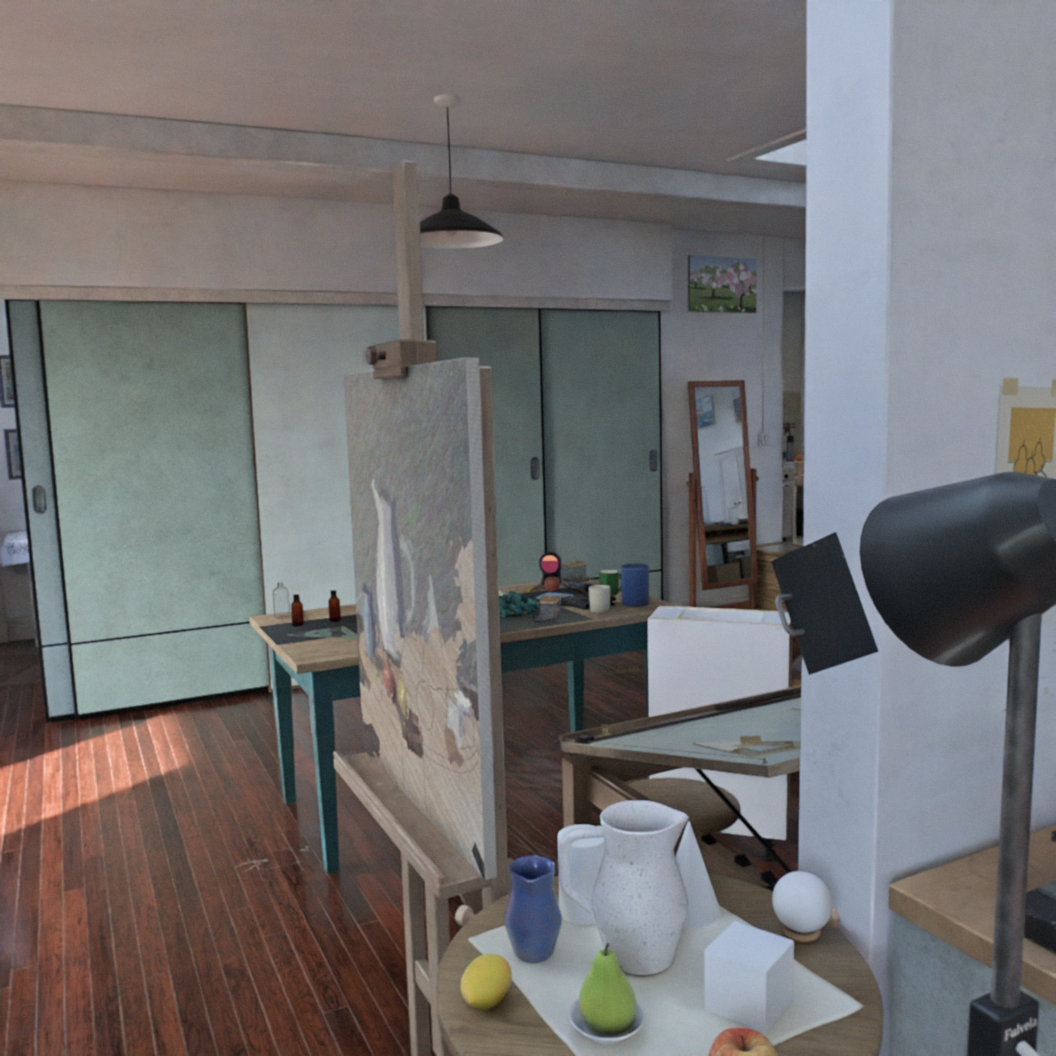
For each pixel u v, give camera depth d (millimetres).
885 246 1176
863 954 1314
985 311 1262
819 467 1314
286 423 5024
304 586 5164
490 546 1497
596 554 6051
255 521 5039
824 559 752
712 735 1940
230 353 4887
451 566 1480
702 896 1319
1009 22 1226
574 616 3480
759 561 6380
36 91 3123
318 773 3071
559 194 4972
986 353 1272
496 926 1333
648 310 6023
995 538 655
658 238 5853
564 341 5782
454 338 5428
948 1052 1209
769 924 1316
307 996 2462
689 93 3375
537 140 3934
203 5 2512
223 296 4784
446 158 3961
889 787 1279
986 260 1253
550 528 5881
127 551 4768
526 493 5745
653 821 1257
